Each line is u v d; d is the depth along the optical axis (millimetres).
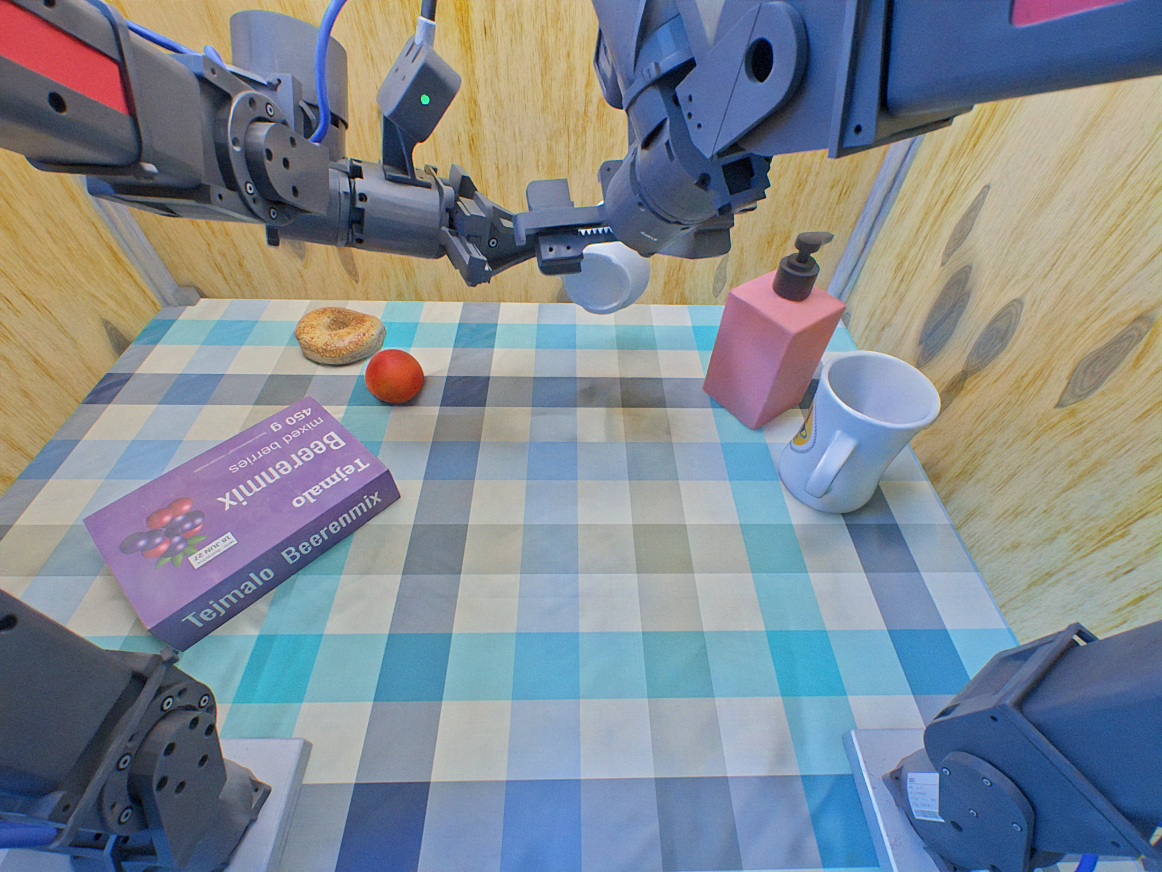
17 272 473
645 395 566
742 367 505
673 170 245
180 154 217
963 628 408
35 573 415
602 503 474
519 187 559
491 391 563
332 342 557
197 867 268
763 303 462
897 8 150
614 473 497
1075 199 358
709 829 321
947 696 376
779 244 615
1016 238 406
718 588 424
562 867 308
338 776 334
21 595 404
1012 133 410
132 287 598
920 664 390
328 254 614
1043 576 381
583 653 388
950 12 141
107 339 566
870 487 451
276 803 309
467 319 644
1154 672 171
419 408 544
